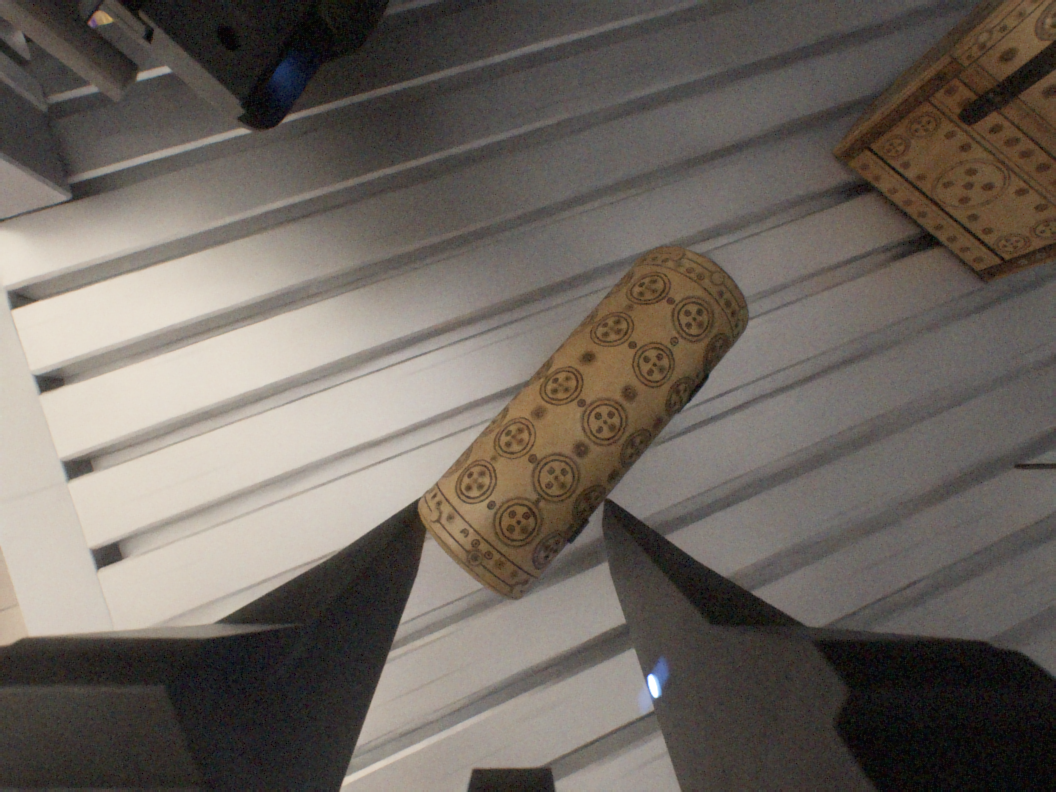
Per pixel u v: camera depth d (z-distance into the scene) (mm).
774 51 200
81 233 165
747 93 197
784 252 191
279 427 165
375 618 89
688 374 104
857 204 196
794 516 179
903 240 198
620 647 170
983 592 183
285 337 168
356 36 134
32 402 161
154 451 161
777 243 191
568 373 102
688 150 191
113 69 58
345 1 123
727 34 199
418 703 160
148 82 176
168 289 166
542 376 107
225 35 72
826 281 204
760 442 181
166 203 169
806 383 186
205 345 165
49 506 158
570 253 182
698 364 105
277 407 166
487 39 188
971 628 181
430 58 185
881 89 203
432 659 162
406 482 167
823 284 204
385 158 179
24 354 162
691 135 192
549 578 173
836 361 201
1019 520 188
